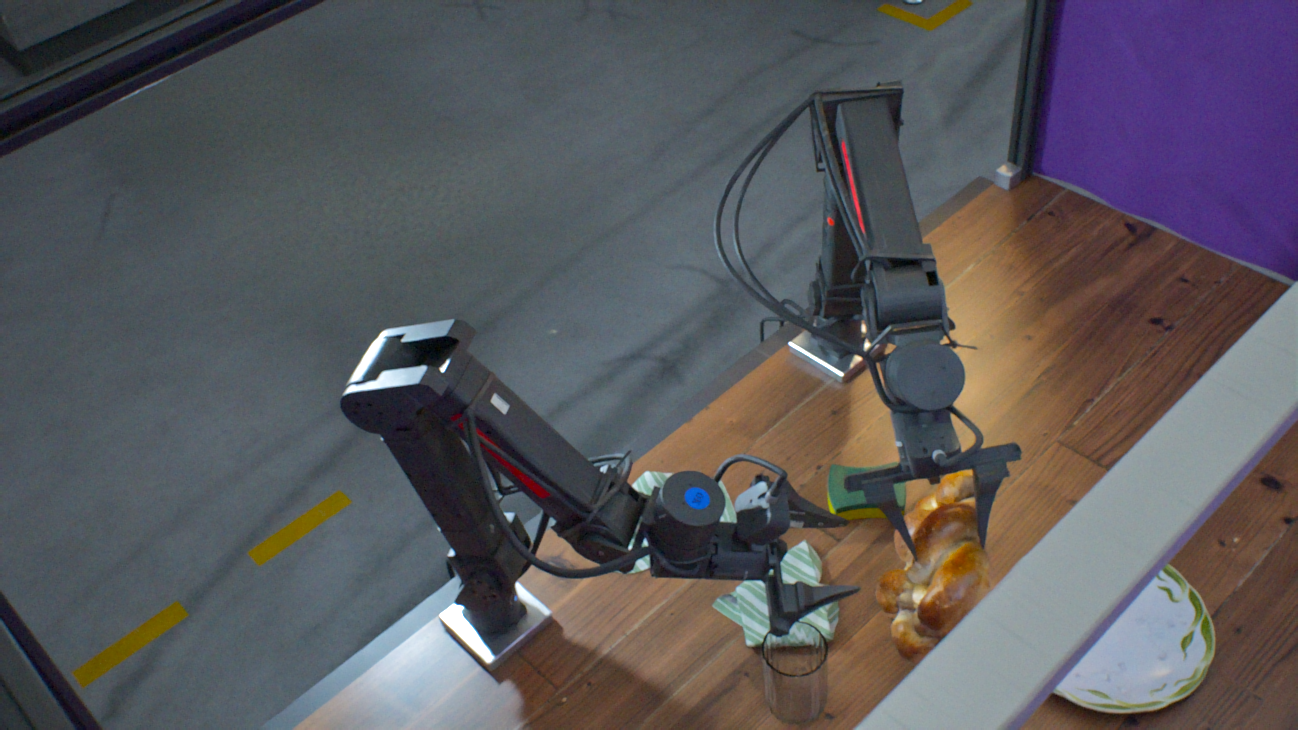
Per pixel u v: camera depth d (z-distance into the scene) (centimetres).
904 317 121.1
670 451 160.2
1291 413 51.5
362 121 361.3
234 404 282.1
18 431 282.8
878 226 124.4
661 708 134.2
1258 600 136.5
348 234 323.2
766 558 122.9
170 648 236.2
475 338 289.8
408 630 145.0
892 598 127.3
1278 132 160.6
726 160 329.9
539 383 277.1
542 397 273.9
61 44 397.2
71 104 85.9
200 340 299.0
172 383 289.1
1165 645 132.6
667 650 139.3
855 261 152.9
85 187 351.1
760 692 134.4
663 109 350.2
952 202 191.1
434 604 147.2
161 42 87.8
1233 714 127.4
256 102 374.7
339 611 238.4
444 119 357.7
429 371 112.4
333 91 374.8
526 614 142.5
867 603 141.1
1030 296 174.1
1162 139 174.2
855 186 127.6
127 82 87.5
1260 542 141.7
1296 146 160.2
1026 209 187.7
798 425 161.3
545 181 331.2
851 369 165.5
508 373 280.4
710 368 275.2
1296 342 54.1
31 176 358.0
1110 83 176.2
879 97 131.6
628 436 263.2
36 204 347.5
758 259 299.9
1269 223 169.0
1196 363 162.1
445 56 383.0
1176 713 128.1
